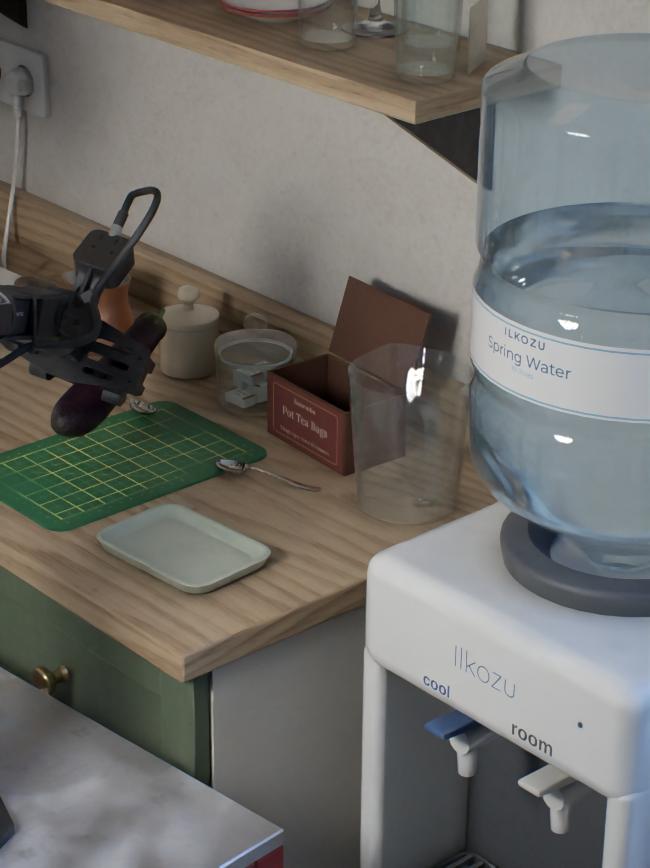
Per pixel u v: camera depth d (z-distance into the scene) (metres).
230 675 1.942
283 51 2.061
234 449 2.241
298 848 2.086
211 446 2.247
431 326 2.276
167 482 2.171
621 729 1.676
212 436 2.269
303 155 2.357
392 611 1.848
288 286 2.440
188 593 1.974
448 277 2.235
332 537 2.075
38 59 2.674
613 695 1.673
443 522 2.105
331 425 2.187
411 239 2.262
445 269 2.235
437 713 1.968
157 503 2.135
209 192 2.503
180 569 2.003
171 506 2.101
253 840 1.807
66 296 1.972
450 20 2.129
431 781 1.995
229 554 2.030
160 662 1.905
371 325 2.252
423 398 2.277
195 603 1.958
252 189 2.441
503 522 1.867
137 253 2.600
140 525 2.078
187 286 2.389
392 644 1.861
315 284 2.403
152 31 2.179
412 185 2.237
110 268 1.989
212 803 1.855
